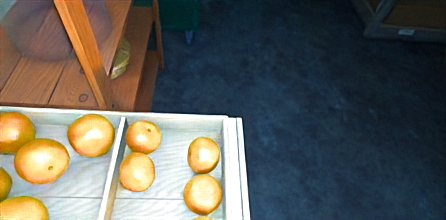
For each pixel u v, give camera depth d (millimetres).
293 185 1420
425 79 2044
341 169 1506
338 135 1645
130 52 1151
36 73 728
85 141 423
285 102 1760
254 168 1456
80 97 696
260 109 1703
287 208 1343
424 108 1859
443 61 2204
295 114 1709
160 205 434
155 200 438
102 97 657
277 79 1878
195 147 440
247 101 1731
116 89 1126
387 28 2216
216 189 412
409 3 2083
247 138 1565
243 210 449
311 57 2058
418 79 2036
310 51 2100
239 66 1916
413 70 2094
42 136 484
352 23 2398
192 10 1985
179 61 1884
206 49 1987
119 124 504
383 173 1518
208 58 1932
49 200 420
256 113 1681
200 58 1924
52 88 704
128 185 406
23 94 683
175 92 1714
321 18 2393
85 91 710
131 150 487
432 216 1394
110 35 851
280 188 1403
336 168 1507
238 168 495
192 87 1754
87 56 553
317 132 1642
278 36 2171
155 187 451
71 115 477
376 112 1790
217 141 517
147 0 2003
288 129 1633
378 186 1466
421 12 2114
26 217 345
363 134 1669
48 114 473
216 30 2133
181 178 465
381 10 2086
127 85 1145
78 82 725
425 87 1990
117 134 460
